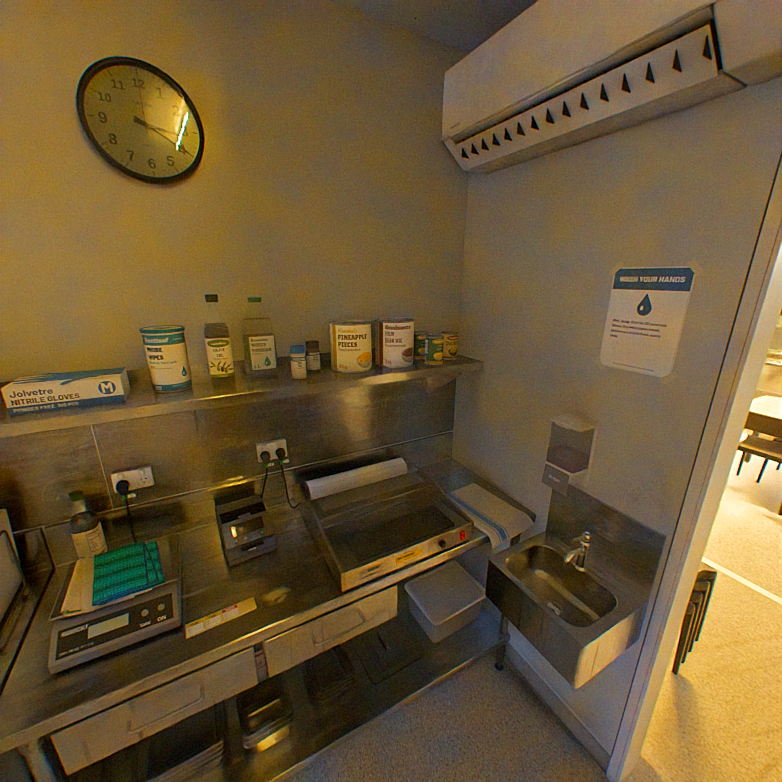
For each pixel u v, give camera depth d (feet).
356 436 5.605
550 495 4.866
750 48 2.345
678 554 3.554
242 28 3.674
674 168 3.176
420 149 4.892
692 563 3.631
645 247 3.460
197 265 4.026
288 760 4.241
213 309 4.216
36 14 3.019
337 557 3.880
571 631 3.554
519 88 3.535
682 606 3.854
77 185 3.404
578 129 3.494
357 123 4.428
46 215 3.358
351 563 3.800
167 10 3.382
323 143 4.307
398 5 4.022
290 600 3.674
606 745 4.654
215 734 4.283
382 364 4.811
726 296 2.994
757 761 4.845
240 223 4.117
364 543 4.059
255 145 3.989
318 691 4.616
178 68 3.524
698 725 5.232
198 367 4.290
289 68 3.952
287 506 5.177
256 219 4.183
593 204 3.826
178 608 3.392
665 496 3.619
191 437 4.466
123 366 3.947
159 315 3.981
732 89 2.739
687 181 3.110
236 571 4.029
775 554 8.512
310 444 5.266
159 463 4.370
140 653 3.147
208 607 3.589
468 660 5.371
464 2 3.969
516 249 4.777
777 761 4.847
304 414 5.098
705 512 3.413
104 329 3.784
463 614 6.100
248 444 4.829
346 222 4.679
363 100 4.392
